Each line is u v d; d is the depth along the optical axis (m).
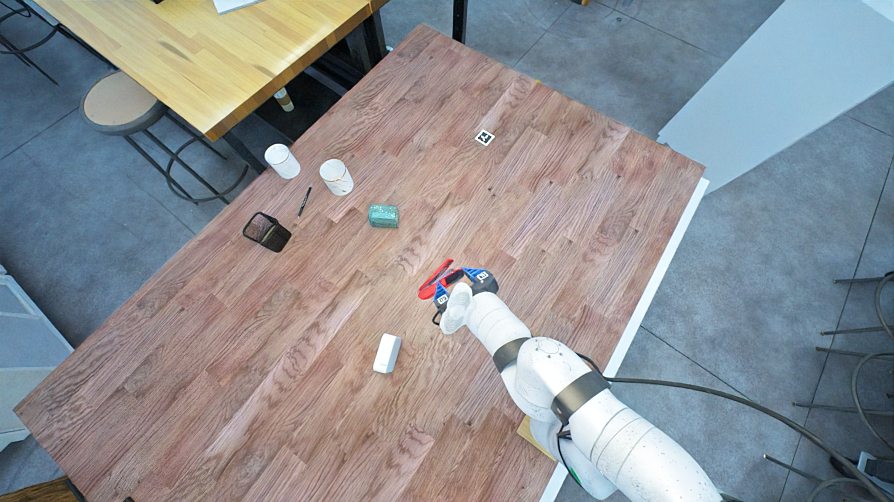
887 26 1.080
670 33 2.446
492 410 0.840
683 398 1.567
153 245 1.847
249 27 1.087
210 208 1.930
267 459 0.802
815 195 1.958
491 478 0.788
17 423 1.407
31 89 2.257
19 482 1.449
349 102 1.201
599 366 0.878
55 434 0.822
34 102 2.216
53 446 0.812
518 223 1.027
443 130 1.156
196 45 1.057
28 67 2.324
